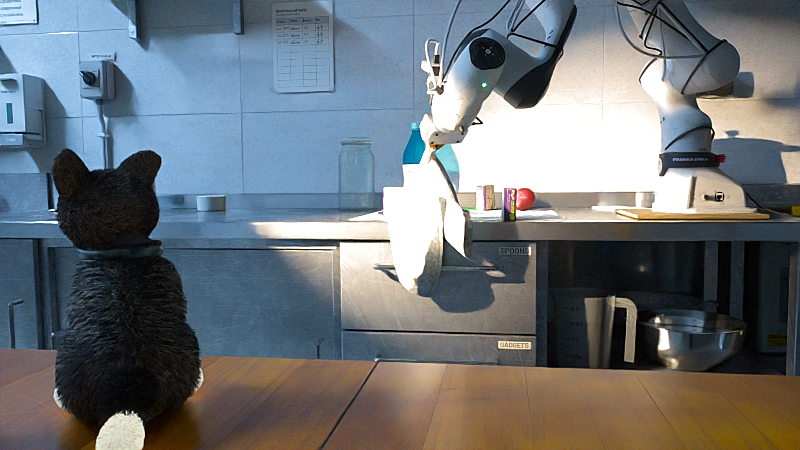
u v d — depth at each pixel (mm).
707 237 1304
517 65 1194
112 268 558
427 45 1232
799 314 1321
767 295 1863
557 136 2022
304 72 2126
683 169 1463
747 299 1959
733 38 1922
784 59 1905
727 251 1931
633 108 1981
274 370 682
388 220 1448
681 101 1505
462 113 1206
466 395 598
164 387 545
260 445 490
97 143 2265
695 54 1398
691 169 1456
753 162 1940
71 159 555
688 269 1992
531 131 2033
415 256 1362
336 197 2111
